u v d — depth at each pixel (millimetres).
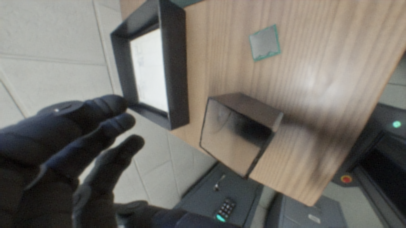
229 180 1017
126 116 67
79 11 265
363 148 460
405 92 483
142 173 566
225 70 182
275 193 1088
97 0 286
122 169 65
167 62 186
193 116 257
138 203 63
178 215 54
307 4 107
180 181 864
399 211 265
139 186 564
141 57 308
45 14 223
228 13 153
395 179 307
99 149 54
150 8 181
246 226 676
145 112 327
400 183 290
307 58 122
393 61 86
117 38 312
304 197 168
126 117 67
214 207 768
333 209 730
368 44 92
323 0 99
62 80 273
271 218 928
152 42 258
